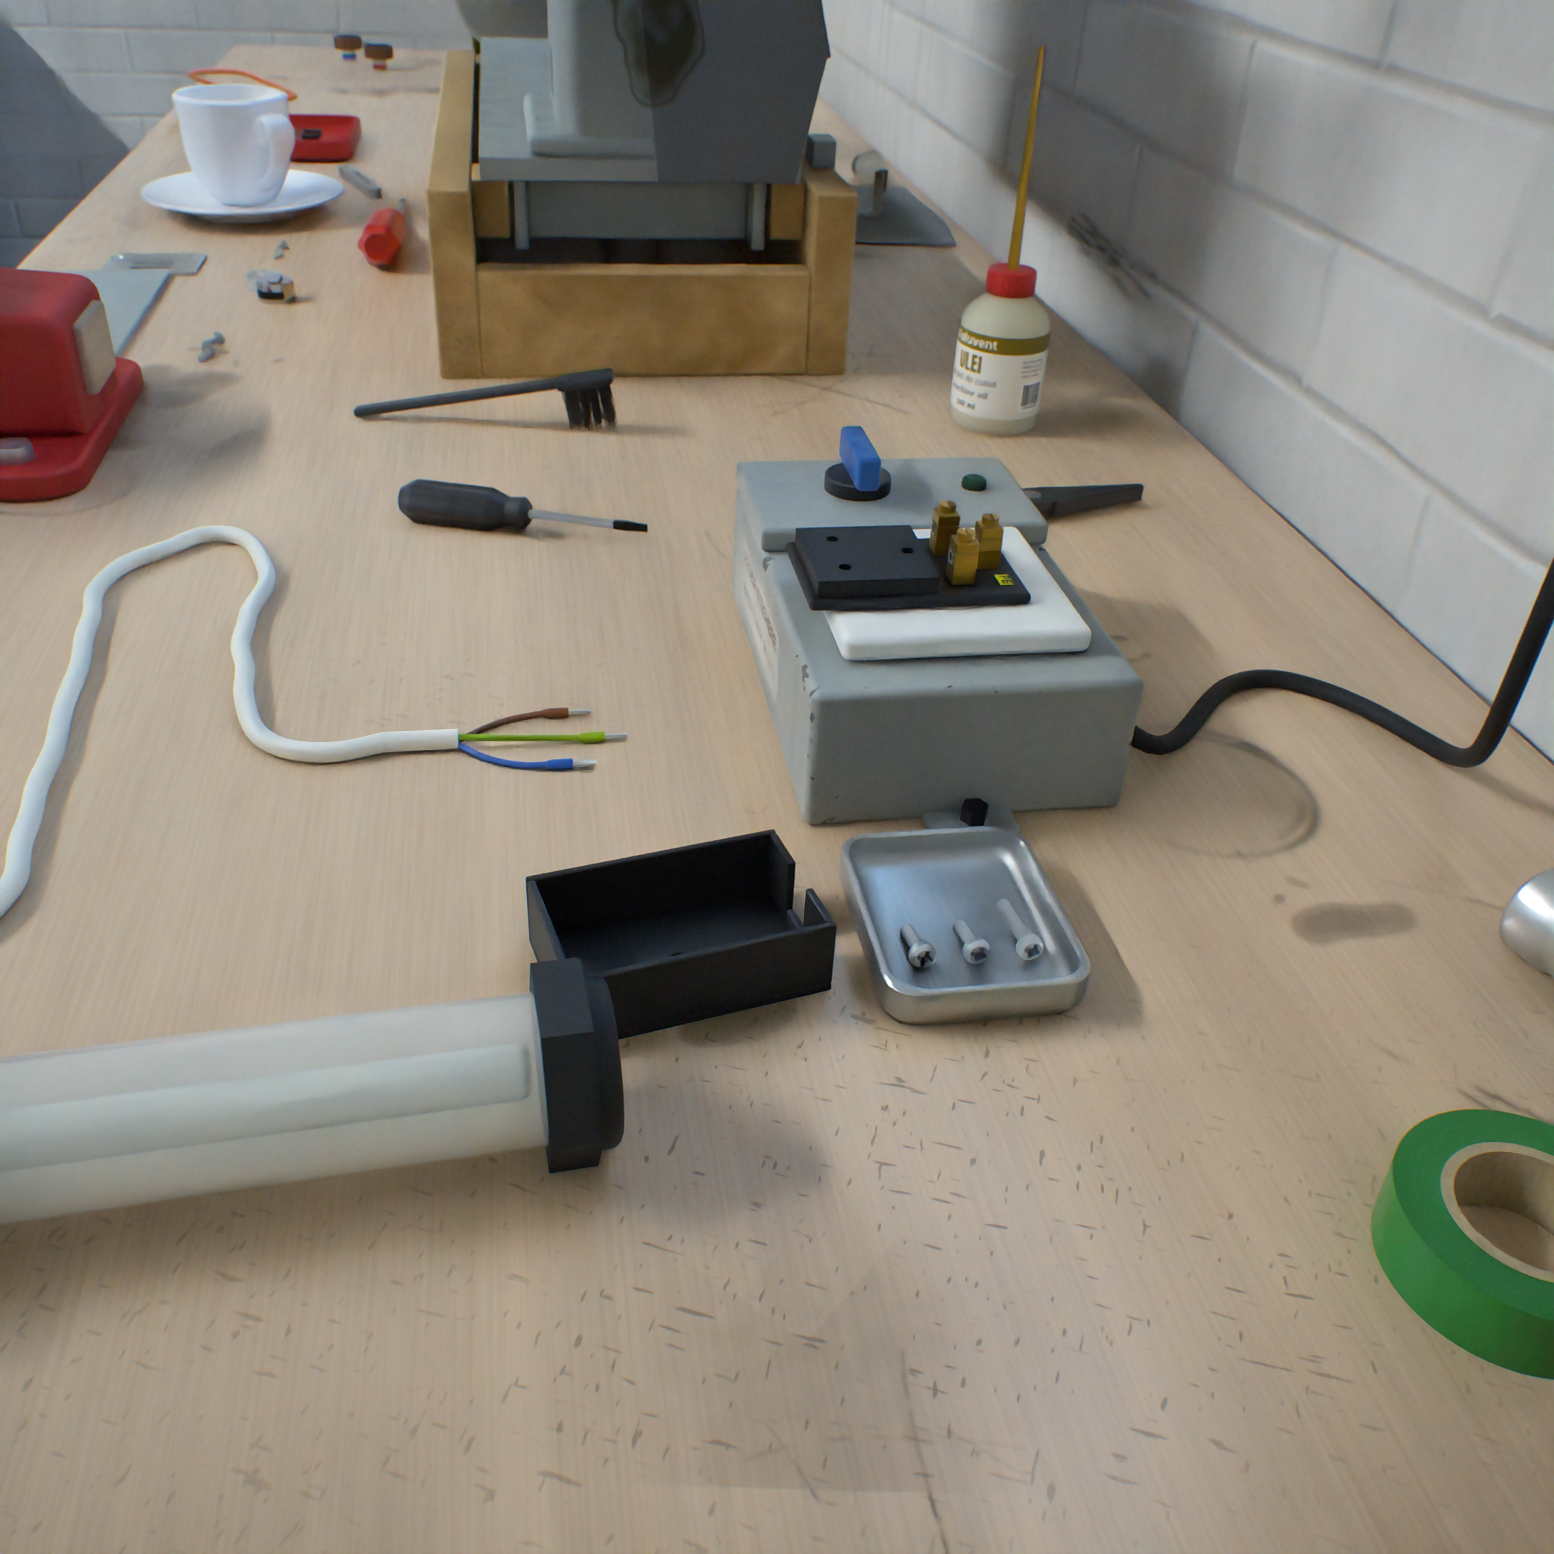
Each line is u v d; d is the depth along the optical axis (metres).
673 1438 0.297
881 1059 0.390
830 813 0.475
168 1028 0.387
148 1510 0.279
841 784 0.469
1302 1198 0.357
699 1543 0.279
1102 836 0.481
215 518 0.656
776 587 0.512
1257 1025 0.408
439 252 0.786
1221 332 0.831
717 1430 0.299
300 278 0.980
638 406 0.802
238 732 0.509
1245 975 0.425
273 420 0.760
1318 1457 0.300
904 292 1.018
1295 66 0.738
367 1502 0.283
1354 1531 0.287
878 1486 0.290
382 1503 0.283
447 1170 0.352
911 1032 0.399
